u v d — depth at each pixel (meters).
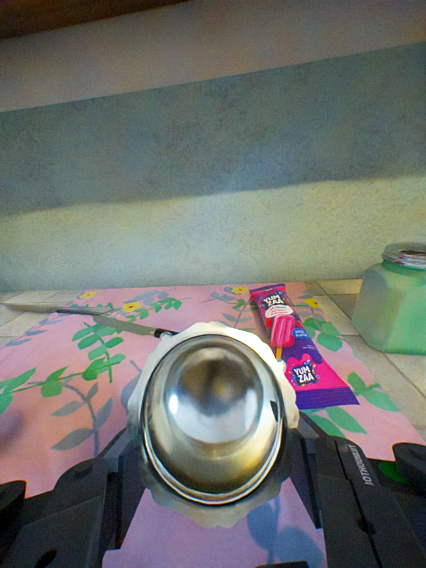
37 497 0.053
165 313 0.312
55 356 0.244
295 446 0.066
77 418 0.171
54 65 0.279
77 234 0.383
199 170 0.316
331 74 0.255
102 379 0.206
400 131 0.273
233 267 0.382
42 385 0.206
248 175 0.312
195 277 0.399
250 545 0.103
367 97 0.261
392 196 0.306
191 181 0.324
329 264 0.361
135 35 0.258
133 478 0.066
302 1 0.233
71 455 0.147
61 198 0.356
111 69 0.275
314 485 0.058
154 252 0.384
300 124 0.279
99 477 0.051
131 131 0.302
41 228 0.385
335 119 0.274
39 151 0.327
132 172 0.327
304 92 0.265
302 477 0.062
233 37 0.250
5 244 0.408
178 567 0.099
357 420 0.152
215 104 0.279
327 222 0.331
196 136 0.297
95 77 0.280
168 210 0.347
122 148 0.313
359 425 0.148
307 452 0.061
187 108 0.284
